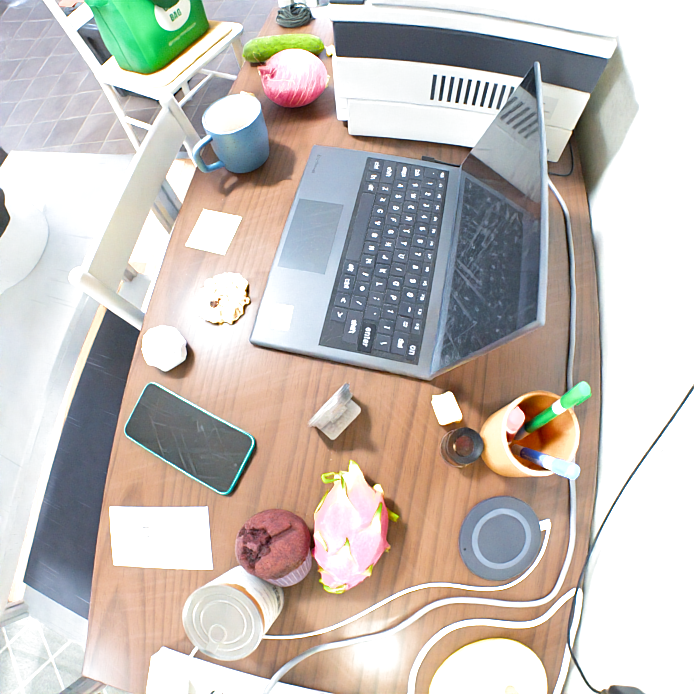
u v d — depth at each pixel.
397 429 0.487
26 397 0.534
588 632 0.405
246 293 0.535
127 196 0.557
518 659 0.387
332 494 0.416
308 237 0.547
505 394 0.491
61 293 0.577
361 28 0.417
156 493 0.479
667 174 0.377
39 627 1.072
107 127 1.647
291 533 0.397
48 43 1.946
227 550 0.457
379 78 0.491
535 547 0.432
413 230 0.543
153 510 0.472
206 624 0.340
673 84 0.359
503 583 0.430
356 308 0.516
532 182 0.338
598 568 0.428
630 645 0.328
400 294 0.519
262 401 0.504
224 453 0.479
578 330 0.508
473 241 0.451
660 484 0.351
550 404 0.411
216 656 0.329
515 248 0.348
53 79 1.826
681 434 0.332
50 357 0.549
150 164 0.588
